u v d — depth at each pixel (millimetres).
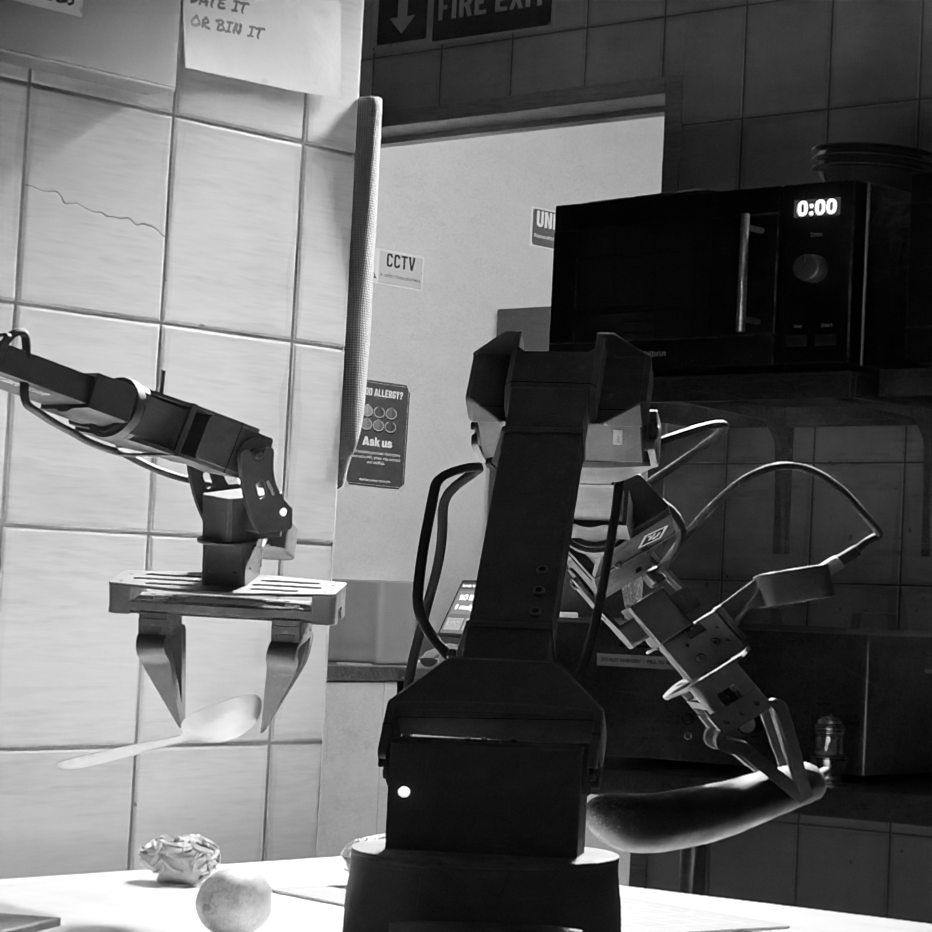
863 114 3885
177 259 2222
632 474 1504
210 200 2250
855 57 3903
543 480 1352
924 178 3321
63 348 2128
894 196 3455
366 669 5784
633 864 4035
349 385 2374
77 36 2096
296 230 2328
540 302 6872
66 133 2132
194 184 2237
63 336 2128
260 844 2289
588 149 7027
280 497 1724
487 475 6709
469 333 6661
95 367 2153
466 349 6652
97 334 2155
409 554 6487
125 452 1716
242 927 1599
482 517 6693
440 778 1221
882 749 3168
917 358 3306
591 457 1466
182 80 2227
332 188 2363
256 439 1706
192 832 2229
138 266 2189
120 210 2174
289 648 1716
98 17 2112
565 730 1247
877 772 3160
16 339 2093
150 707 2195
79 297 2141
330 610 1715
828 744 3116
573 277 3676
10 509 2086
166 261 2214
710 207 3533
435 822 1219
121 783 2171
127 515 2178
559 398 1395
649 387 1435
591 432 1448
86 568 2144
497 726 1251
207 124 2251
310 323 2340
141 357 2190
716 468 4001
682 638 1733
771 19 4007
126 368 2178
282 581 1753
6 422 2086
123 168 2177
